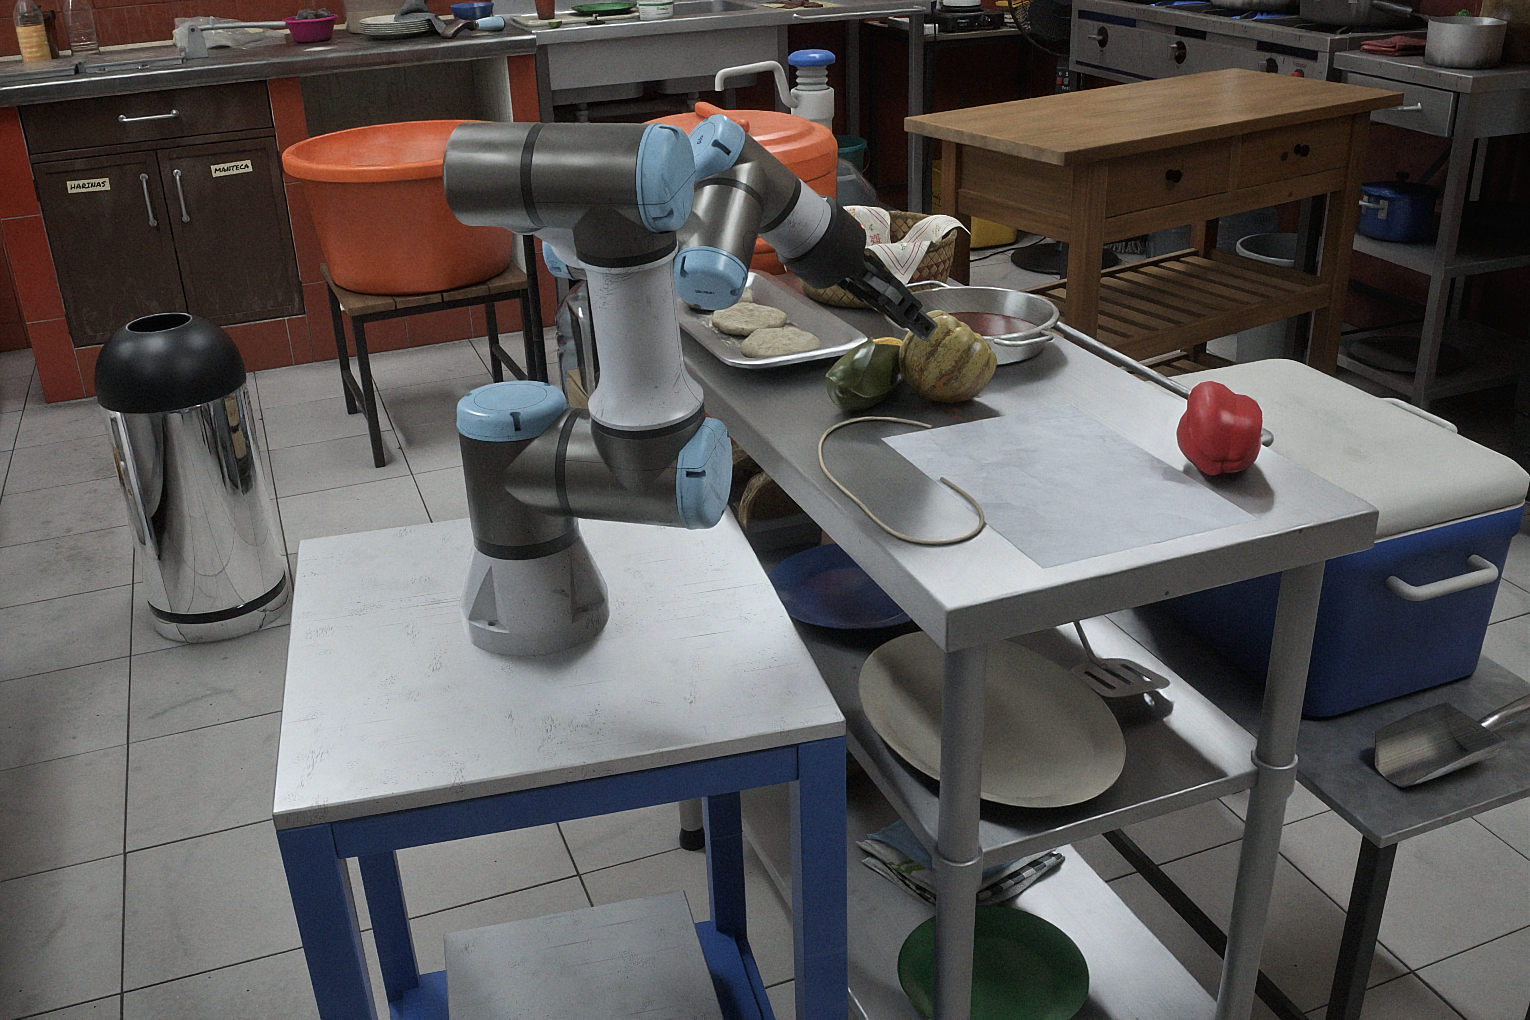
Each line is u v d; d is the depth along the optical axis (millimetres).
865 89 5254
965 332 1400
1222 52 3727
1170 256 3441
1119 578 1123
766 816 1850
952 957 1266
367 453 3638
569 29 4202
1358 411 1728
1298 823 2167
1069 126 2781
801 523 1744
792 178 1259
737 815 1622
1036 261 4928
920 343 1410
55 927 2044
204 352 2603
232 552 2736
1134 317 3058
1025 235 5349
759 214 1222
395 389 4063
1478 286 3812
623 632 1214
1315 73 3424
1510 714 1539
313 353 4294
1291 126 2926
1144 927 1635
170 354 2567
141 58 3877
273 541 2838
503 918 2041
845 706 1454
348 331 4305
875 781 1365
